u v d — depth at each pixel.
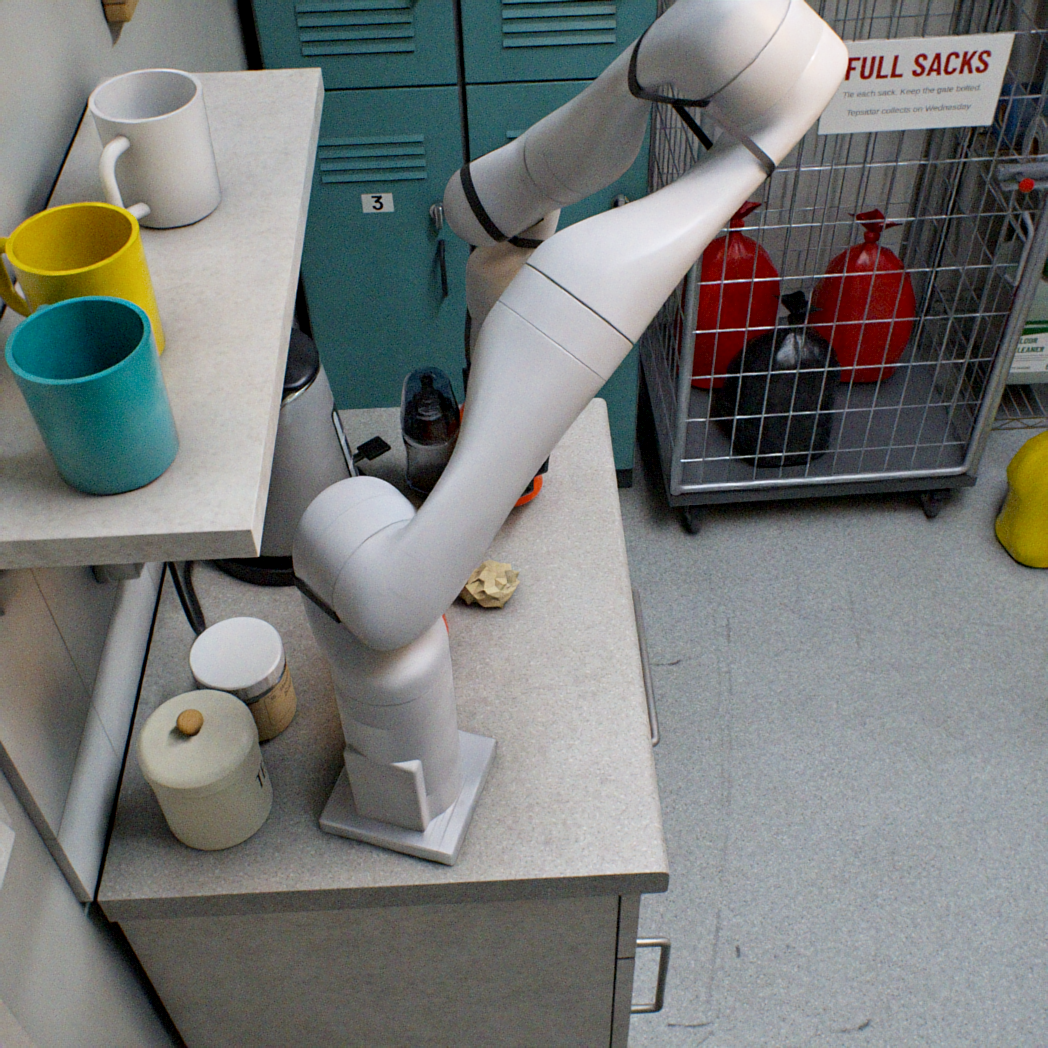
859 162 2.528
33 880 0.937
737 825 2.069
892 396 2.604
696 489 2.381
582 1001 1.238
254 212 0.977
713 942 1.930
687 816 2.083
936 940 1.924
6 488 0.768
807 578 2.440
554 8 1.849
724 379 2.470
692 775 2.137
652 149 2.461
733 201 0.815
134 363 0.709
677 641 2.339
